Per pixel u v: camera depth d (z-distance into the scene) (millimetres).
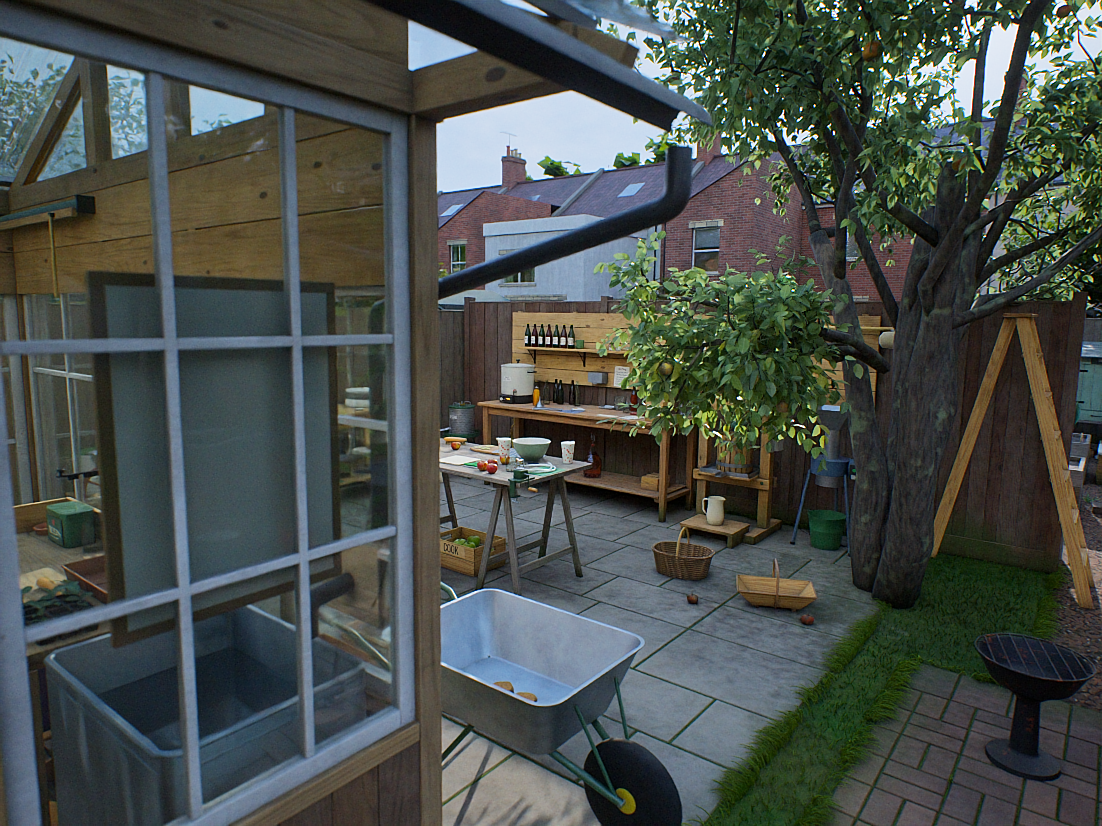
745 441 4320
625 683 3456
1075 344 4815
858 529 4708
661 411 3709
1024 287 3905
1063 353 4866
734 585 4734
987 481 5220
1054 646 2927
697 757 2881
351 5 1405
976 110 4518
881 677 3553
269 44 1269
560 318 7410
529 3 1253
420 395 1624
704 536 5793
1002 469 5155
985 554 5267
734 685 3446
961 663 3708
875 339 5547
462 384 8441
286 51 1295
